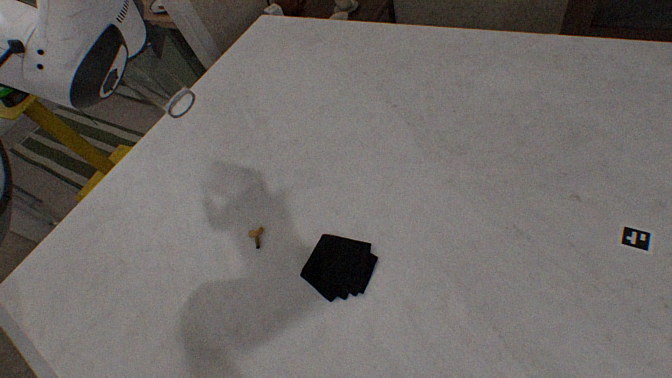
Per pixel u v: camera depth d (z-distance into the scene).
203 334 0.730
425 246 0.702
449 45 1.020
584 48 0.872
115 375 0.734
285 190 0.887
